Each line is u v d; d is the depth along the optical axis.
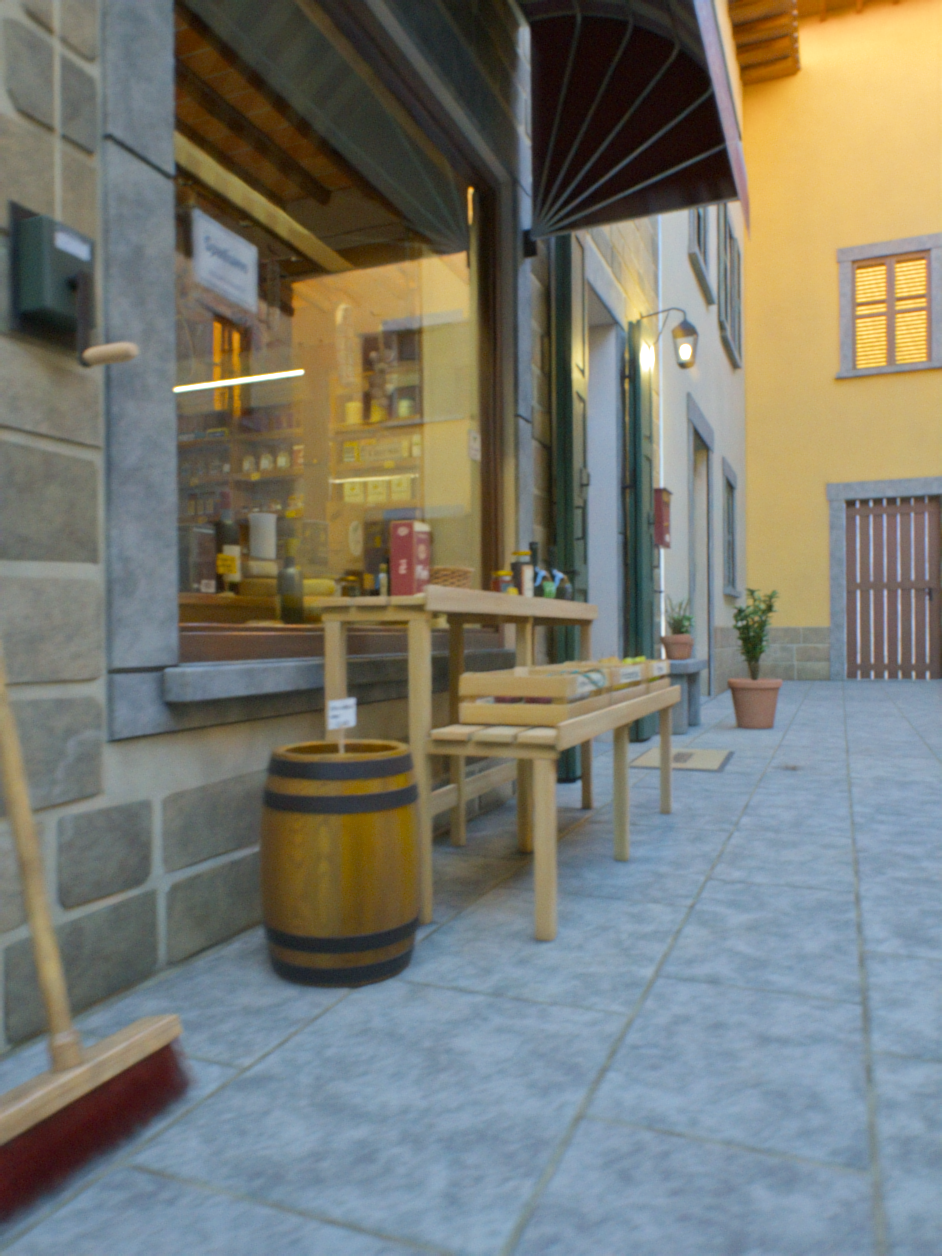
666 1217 0.927
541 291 3.714
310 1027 1.388
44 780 1.371
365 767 1.545
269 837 1.568
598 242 4.582
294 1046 1.324
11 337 1.330
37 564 1.372
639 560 4.972
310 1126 1.106
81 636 1.443
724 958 1.668
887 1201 0.952
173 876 1.646
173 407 1.640
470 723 1.952
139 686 1.555
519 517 3.418
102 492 1.494
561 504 3.653
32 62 1.358
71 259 1.350
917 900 2.020
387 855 1.548
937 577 11.030
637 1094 1.178
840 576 11.294
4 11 1.324
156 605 1.595
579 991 1.520
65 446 1.423
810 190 11.426
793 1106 1.143
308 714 2.068
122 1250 0.885
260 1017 1.423
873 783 3.596
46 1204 0.957
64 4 1.417
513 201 3.419
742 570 11.291
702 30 2.044
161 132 1.615
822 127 11.369
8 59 1.323
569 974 1.596
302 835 1.524
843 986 1.533
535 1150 1.050
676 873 2.267
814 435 11.420
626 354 5.213
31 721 1.351
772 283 11.605
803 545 11.475
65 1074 1.000
